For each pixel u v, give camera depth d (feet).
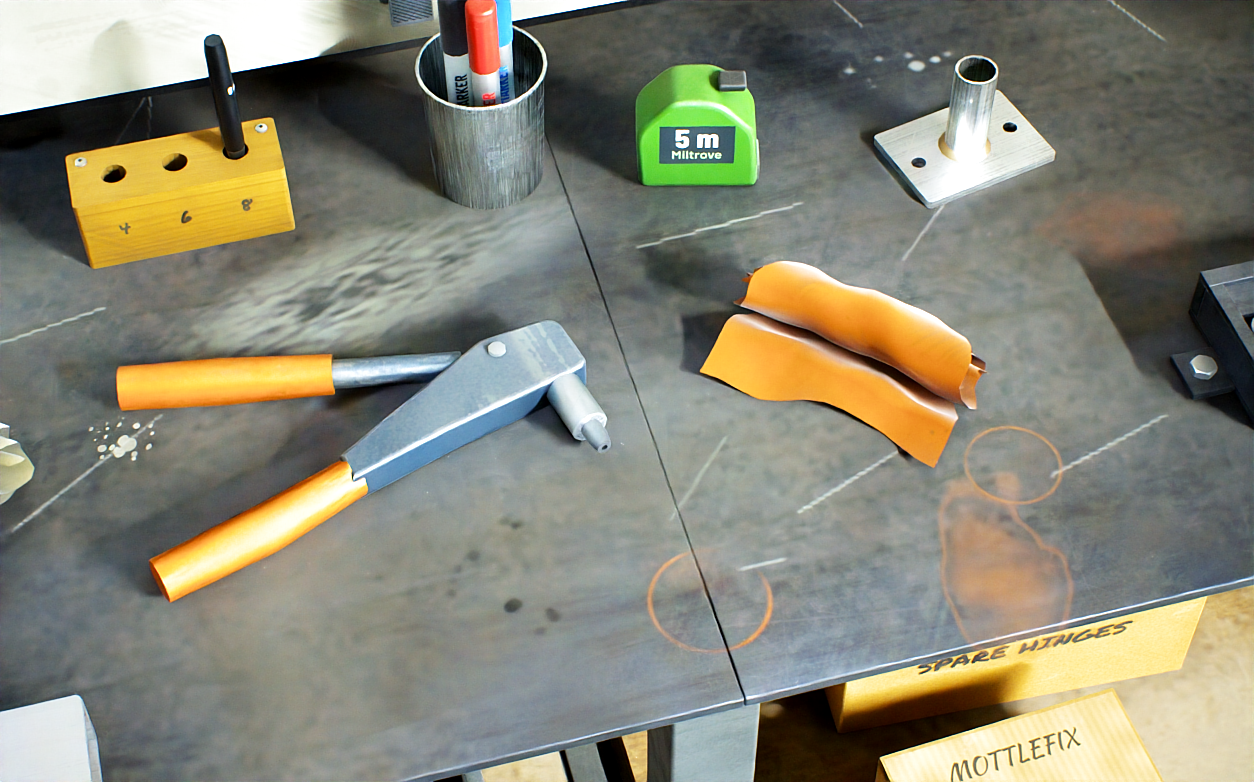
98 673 3.447
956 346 3.700
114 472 3.706
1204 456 3.702
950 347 3.700
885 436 3.738
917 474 3.684
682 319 3.916
